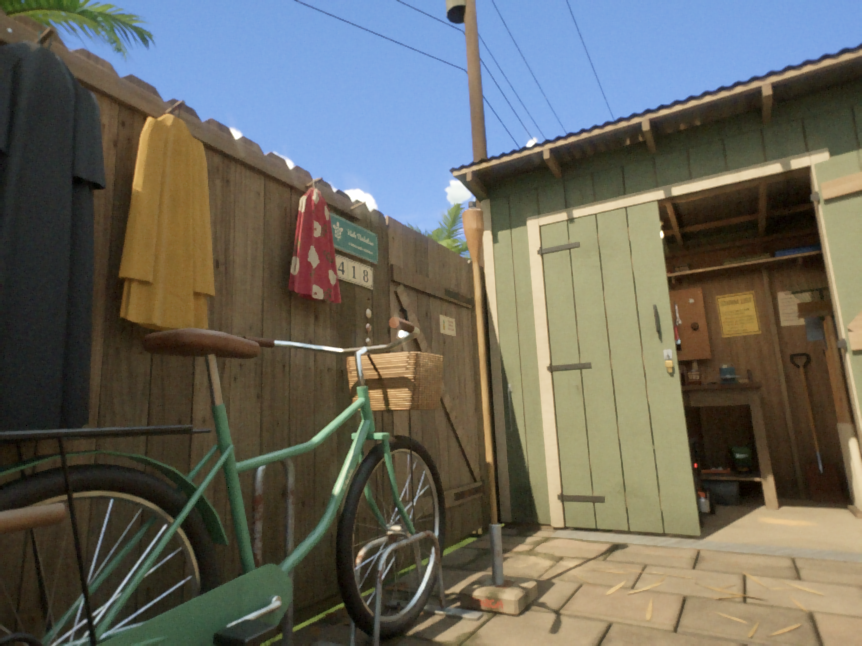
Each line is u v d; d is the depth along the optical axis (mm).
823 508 3806
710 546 2870
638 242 3356
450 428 3151
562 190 3666
